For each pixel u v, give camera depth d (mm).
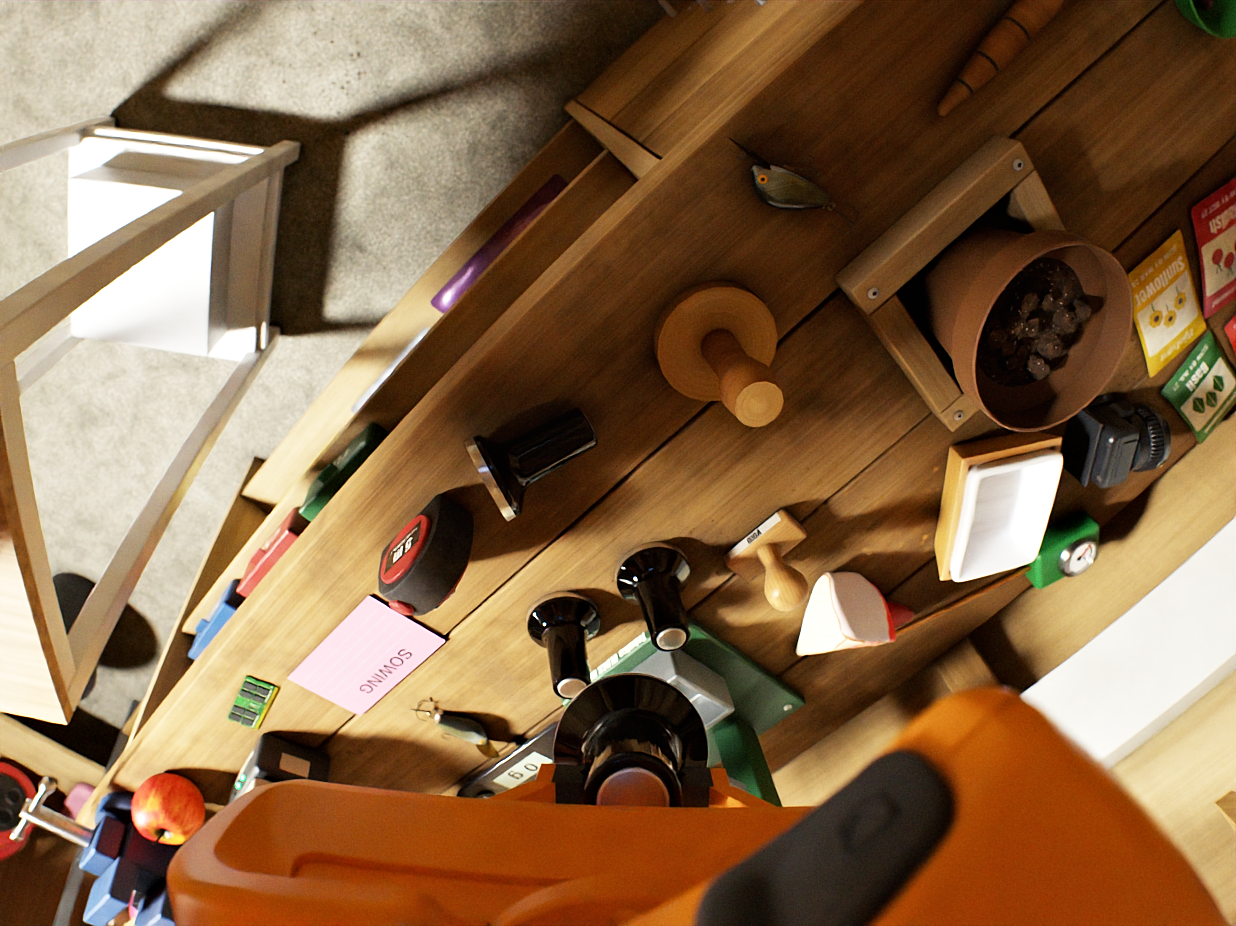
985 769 58
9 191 1035
